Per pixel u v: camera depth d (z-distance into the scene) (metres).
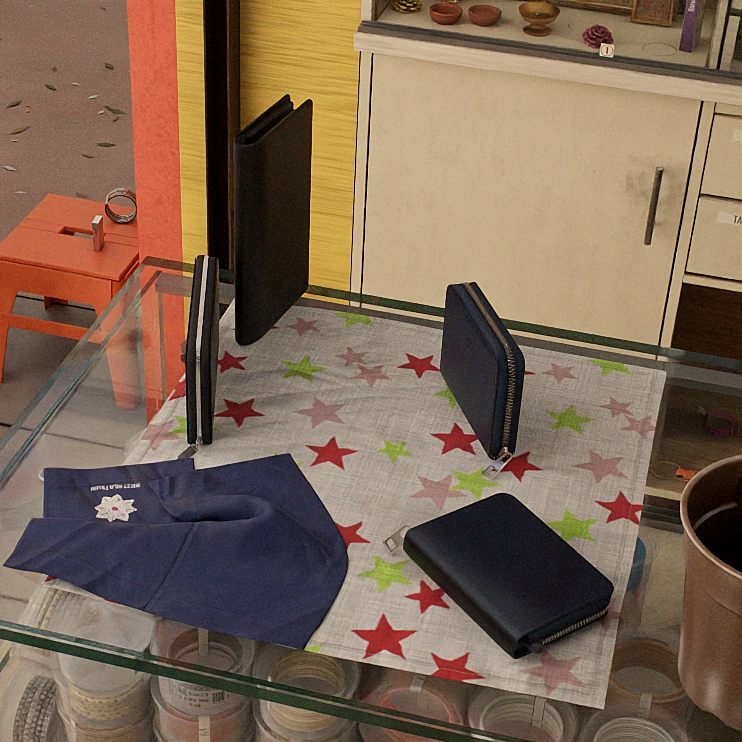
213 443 1.405
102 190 3.845
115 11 4.846
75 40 4.637
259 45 2.506
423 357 1.538
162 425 1.424
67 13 4.815
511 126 2.466
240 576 1.253
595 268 2.565
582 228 2.531
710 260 2.502
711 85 2.301
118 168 3.949
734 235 2.467
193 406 1.374
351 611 1.228
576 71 2.344
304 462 1.387
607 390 1.504
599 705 1.155
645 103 2.386
